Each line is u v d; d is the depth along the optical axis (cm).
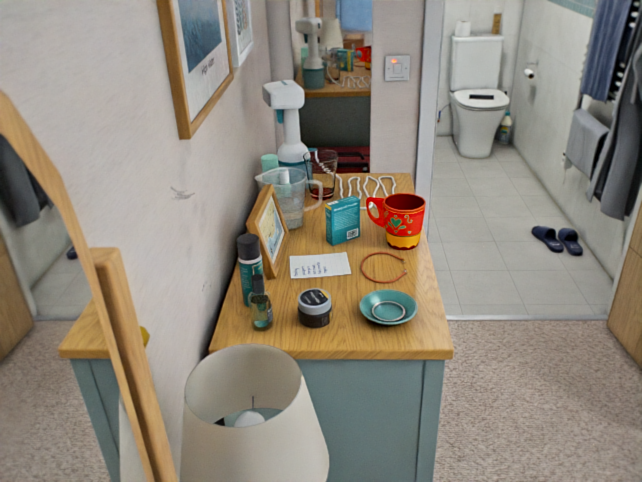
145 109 76.1
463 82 430.3
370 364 101.6
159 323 80.9
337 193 155.6
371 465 115.5
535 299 267.5
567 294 270.1
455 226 333.2
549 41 364.0
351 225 130.9
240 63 133.0
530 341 241.5
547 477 183.1
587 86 284.5
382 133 209.7
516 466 187.2
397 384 103.8
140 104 74.3
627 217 263.7
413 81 199.5
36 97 49.5
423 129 206.5
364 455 114.0
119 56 67.6
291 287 116.4
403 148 212.3
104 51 63.4
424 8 187.2
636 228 220.9
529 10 403.5
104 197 63.1
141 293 74.1
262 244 114.7
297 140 152.4
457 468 187.4
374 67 197.7
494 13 413.1
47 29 51.4
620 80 258.6
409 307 106.7
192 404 77.0
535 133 392.8
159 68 81.9
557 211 345.1
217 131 117.7
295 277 119.4
